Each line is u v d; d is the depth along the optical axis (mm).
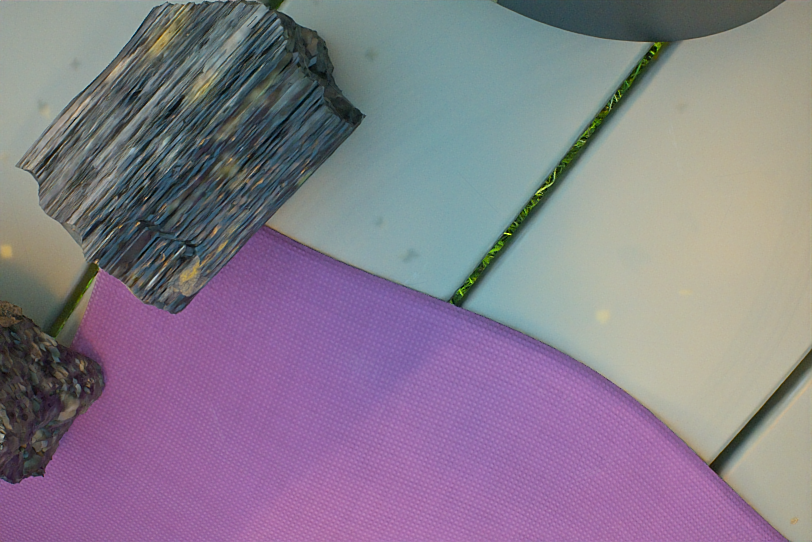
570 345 223
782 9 203
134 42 180
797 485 224
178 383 235
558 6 182
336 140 195
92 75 223
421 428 231
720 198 213
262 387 232
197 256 196
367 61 215
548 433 227
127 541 246
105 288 232
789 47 204
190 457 239
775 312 216
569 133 214
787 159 209
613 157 213
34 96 225
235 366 232
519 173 217
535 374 224
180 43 177
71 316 236
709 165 211
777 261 214
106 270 189
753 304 216
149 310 232
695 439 224
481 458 231
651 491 226
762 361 219
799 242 212
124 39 220
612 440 226
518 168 216
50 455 227
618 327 221
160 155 175
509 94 213
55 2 220
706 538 227
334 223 223
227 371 232
